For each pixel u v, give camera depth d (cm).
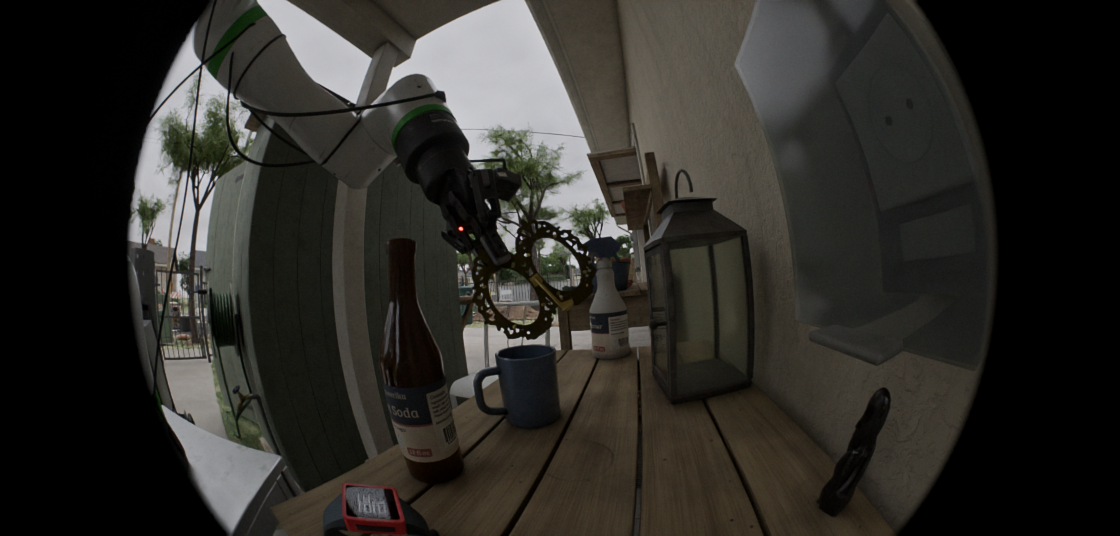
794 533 5.4
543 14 130.1
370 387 84.5
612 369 49.9
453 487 16.9
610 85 211.6
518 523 13.2
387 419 110.9
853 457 5.6
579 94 223.5
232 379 65.3
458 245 33.2
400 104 29.6
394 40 97.5
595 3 120.4
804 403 19.6
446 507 14.1
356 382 78.6
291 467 45.7
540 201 881.6
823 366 17.4
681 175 81.8
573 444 25.1
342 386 90.3
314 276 87.2
